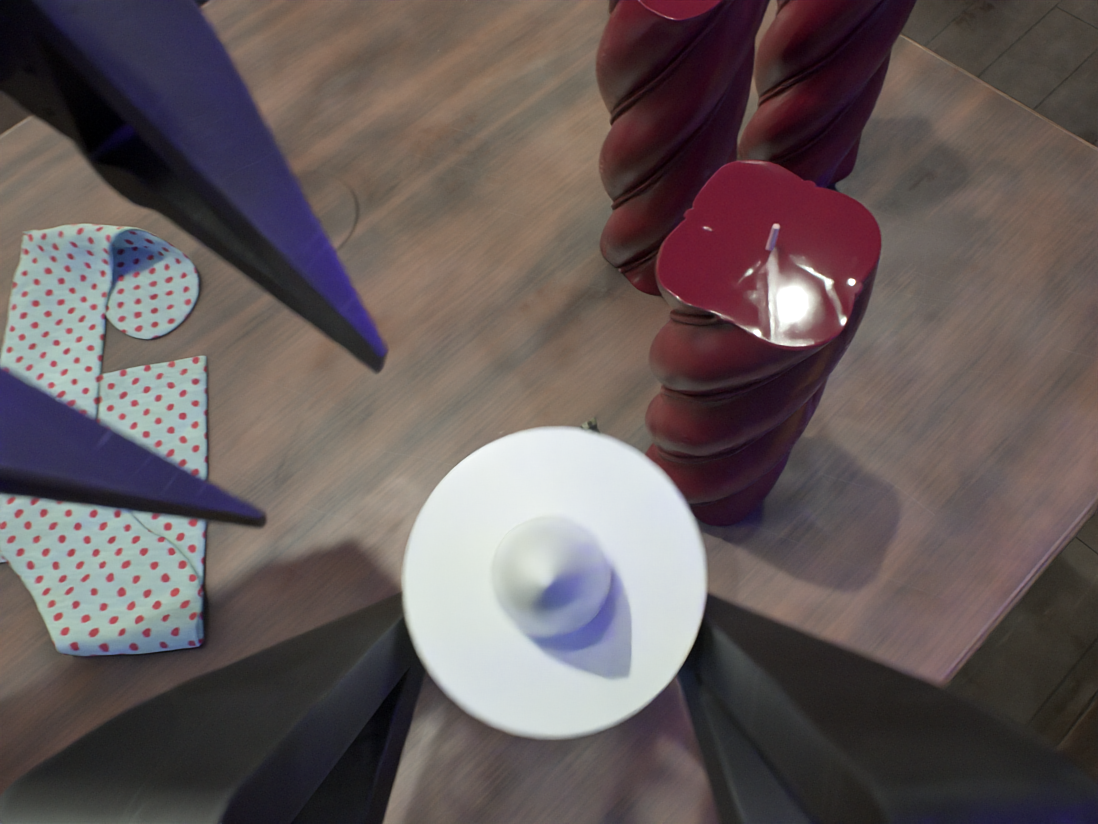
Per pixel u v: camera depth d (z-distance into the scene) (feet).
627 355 1.586
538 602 0.309
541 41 1.946
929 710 0.271
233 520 0.438
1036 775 0.227
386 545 1.465
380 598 1.427
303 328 1.666
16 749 1.368
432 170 1.810
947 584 1.365
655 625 0.378
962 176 1.698
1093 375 1.497
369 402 1.586
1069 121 4.771
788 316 0.852
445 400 1.575
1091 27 5.050
